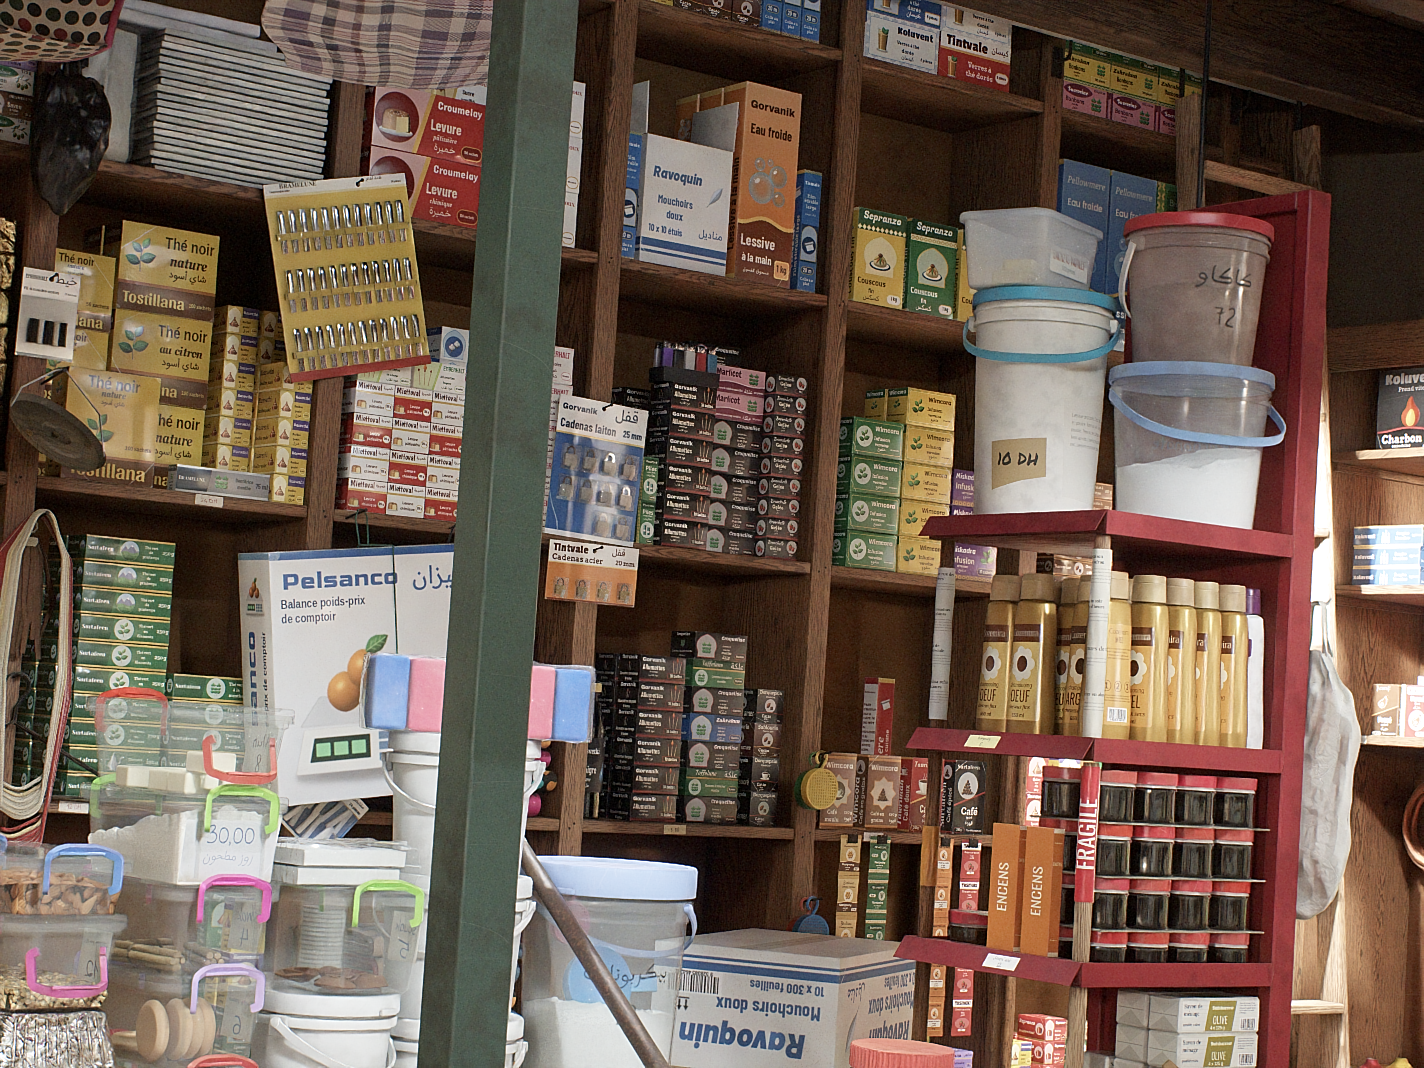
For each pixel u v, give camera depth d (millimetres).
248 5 4822
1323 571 5705
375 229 4593
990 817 5508
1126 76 5717
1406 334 5821
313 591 4362
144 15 4410
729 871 5317
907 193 5734
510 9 1992
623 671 5007
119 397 4345
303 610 4351
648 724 4972
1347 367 5947
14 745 4219
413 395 4669
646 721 4969
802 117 5358
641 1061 3154
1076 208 5621
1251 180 5701
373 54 3374
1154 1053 4040
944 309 5399
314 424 4544
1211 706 4066
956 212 5779
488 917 1943
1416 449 5789
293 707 4339
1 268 4238
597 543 4877
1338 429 6012
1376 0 5056
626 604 4907
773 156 5149
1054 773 4019
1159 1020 4038
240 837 3105
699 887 5374
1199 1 5548
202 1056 3055
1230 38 5601
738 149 5117
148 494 4363
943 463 5389
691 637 5074
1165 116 5782
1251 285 4138
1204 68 5192
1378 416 6051
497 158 1987
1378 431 6047
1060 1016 5950
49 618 4235
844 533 5247
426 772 3317
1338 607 6000
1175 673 4037
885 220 5310
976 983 5495
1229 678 4104
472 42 3250
